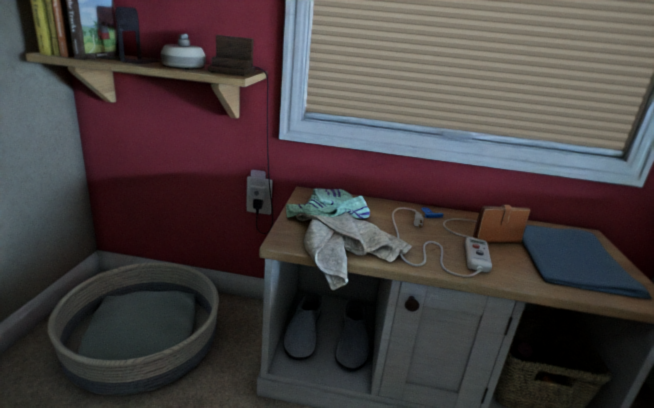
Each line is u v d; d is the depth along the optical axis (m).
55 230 1.313
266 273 0.959
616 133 1.105
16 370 1.115
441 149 1.170
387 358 0.997
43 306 1.293
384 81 1.149
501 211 1.010
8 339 1.177
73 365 1.038
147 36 1.196
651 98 1.041
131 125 1.315
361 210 1.096
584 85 1.071
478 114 1.144
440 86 1.131
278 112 1.220
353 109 1.196
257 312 1.421
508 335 0.917
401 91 1.152
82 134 1.357
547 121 1.121
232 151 1.293
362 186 1.267
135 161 1.363
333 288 0.883
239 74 1.035
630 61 1.033
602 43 1.031
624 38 1.017
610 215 1.178
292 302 1.356
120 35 1.061
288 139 1.231
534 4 1.023
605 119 1.096
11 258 1.161
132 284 1.412
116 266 1.537
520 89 1.100
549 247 1.029
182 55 1.041
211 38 1.168
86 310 1.305
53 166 1.266
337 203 1.076
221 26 1.151
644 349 0.893
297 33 1.112
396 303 0.945
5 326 1.164
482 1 1.037
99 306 1.353
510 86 1.101
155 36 1.192
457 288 0.877
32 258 1.236
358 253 0.925
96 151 1.373
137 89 1.264
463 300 0.900
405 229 1.072
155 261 1.507
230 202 1.365
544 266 0.936
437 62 1.108
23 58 1.106
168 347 1.148
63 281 1.370
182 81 1.231
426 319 0.944
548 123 1.125
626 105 1.076
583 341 1.078
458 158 1.170
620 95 1.069
